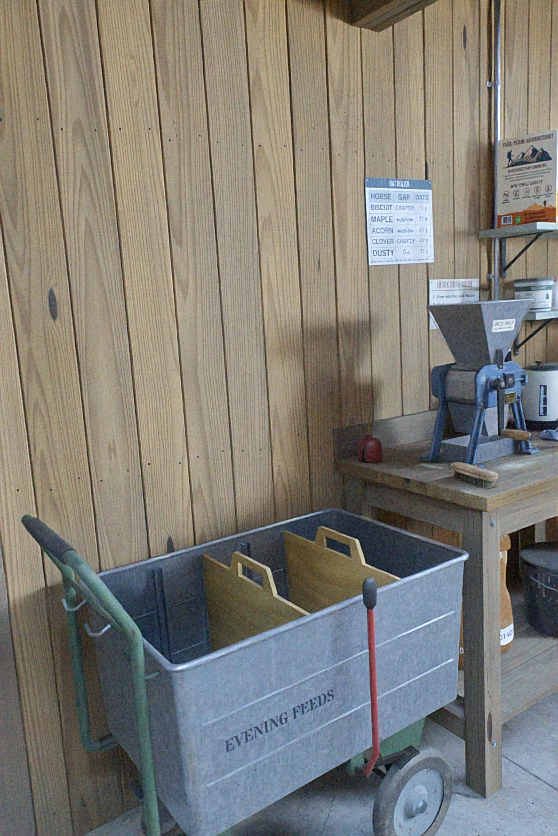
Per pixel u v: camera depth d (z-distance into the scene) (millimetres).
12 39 1473
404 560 1829
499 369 1944
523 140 2311
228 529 1928
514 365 1986
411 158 2189
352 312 2111
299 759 1412
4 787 1632
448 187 2301
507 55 2402
